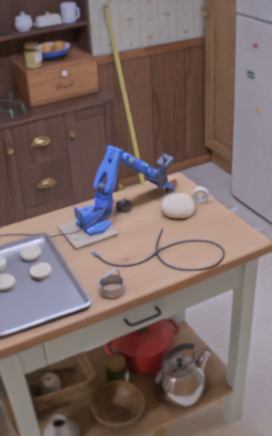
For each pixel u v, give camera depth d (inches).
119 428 74.61
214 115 147.05
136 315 62.14
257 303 108.16
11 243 67.21
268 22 109.73
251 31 114.12
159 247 66.25
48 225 71.42
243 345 75.05
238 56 120.90
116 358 79.46
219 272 63.46
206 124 151.72
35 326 55.57
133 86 136.94
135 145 131.22
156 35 133.27
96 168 122.67
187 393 76.08
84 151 119.18
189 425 84.58
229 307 107.66
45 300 58.86
